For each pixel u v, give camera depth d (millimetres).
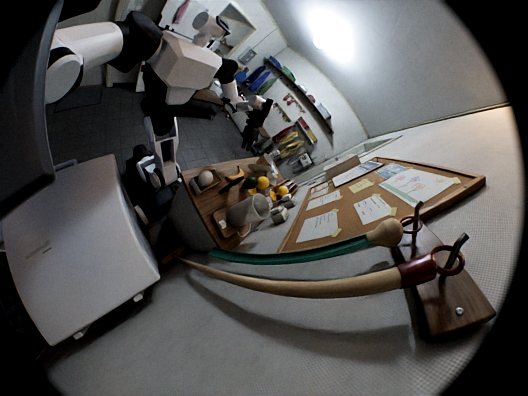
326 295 82
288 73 1583
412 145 208
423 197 73
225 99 567
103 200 202
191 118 1712
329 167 713
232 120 2668
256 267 299
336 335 52
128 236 243
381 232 93
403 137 346
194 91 342
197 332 120
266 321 121
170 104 320
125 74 588
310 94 1638
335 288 80
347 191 369
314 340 60
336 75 1034
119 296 136
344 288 72
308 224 350
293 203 648
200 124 1825
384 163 309
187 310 193
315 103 1780
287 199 673
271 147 2577
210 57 223
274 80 1872
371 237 105
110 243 186
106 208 206
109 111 618
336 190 450
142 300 266
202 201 493
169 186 984
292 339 74
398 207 124
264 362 52
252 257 291
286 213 546
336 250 147
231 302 195
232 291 233
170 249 930
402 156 236
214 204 531
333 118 1709
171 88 251
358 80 681
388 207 149
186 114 1653
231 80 432
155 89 226
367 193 258
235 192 652
